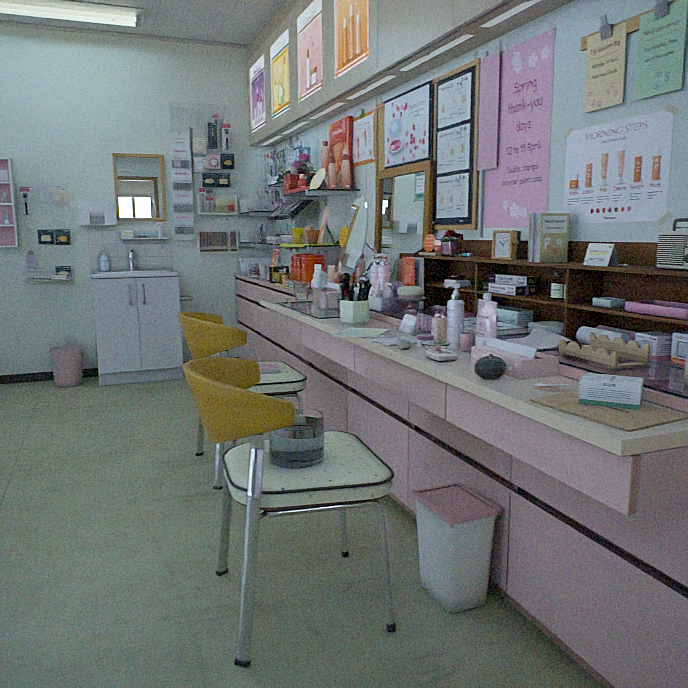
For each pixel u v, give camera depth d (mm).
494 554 1882
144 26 4459
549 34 2022
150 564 2102
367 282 2364
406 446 2391
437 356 1692
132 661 1626
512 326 1997
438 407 1687
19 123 4450
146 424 3647
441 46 2387
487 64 2325
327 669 1590
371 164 3348
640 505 1095
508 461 1783
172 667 1602
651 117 1681
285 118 4077
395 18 2566
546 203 2094
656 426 1129
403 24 2506
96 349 4868
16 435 3466
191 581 1998
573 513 1545
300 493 1609
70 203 4645
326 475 1665
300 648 1672
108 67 4595
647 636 1353
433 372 1647
